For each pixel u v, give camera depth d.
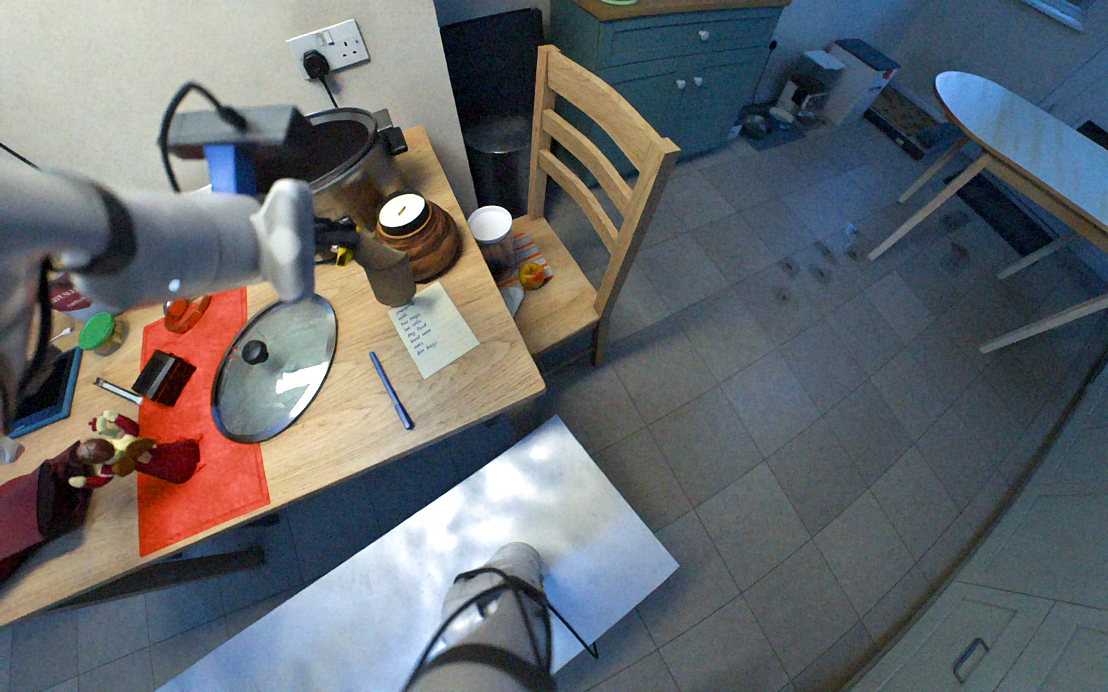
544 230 1.056
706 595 1.014
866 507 1.121
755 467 1.197
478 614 0.308
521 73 1.289
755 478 1.180
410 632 0.537
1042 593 0.681
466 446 1.220
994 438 1.223
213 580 0.960
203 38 0.486
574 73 0.618
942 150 2.116
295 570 1.001
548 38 1.319
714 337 1.419
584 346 1.392
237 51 0.530
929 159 2.082
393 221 0.553
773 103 2.227
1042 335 1.462
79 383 0.518
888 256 1.649
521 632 0.235
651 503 1.148
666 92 1.342
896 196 1.869
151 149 0.569
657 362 1.369
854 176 1.922
